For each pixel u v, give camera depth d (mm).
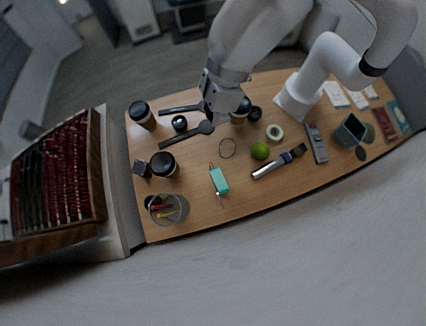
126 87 1491
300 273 102
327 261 99
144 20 1401
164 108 511
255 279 119
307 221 224
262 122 485
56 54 1691
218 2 1975
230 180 442
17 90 994
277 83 526
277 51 1566
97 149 378
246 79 232
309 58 310
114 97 1465
